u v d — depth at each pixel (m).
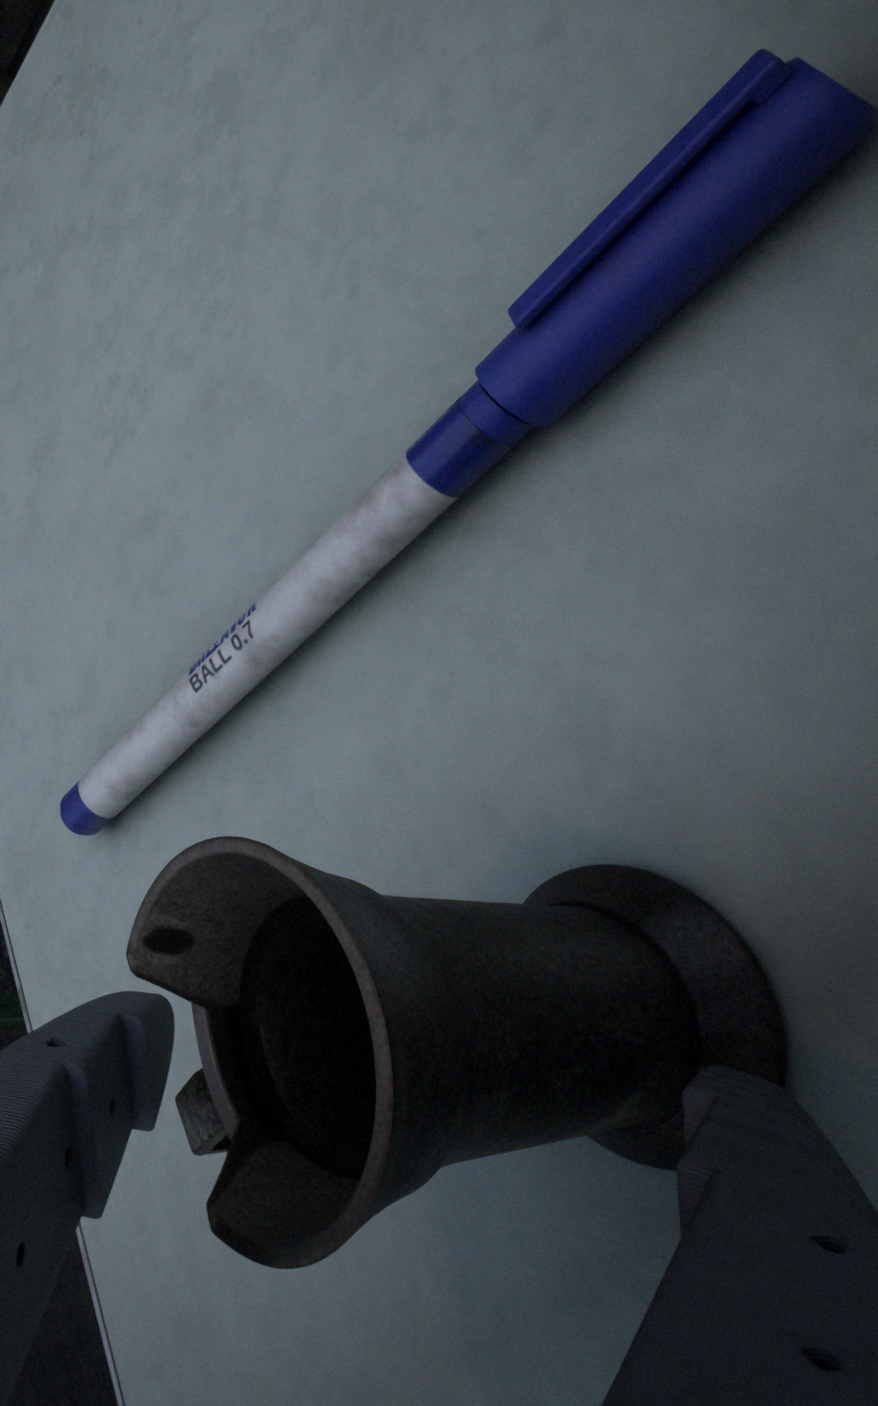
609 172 0.129
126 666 0.192
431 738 0.135
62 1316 1.377
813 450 0.105
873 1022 0.092
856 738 0.097
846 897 0.095
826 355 0.105
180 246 0.203
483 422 0.127
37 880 0.203
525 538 0.129
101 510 0.208
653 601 0.115
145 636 0.189
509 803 0.124
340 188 0.168
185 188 0.205
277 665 0.156
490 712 0.129
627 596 0.117
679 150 0.108
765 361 0.110
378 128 0.164
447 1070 0.078
